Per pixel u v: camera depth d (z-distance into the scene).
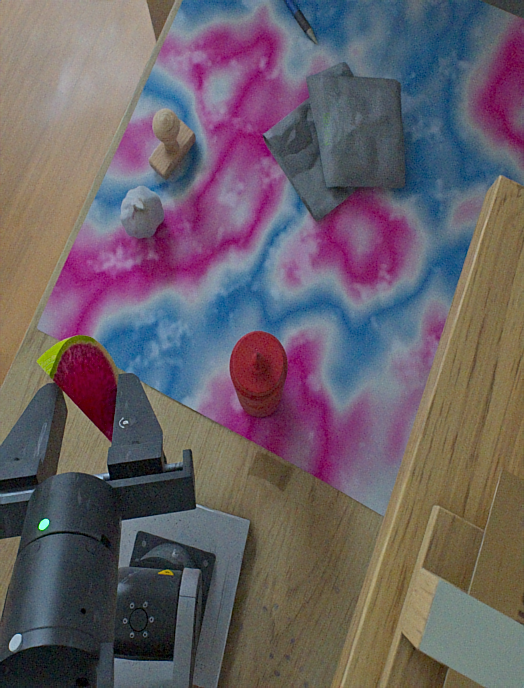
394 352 0.660
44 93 1.661
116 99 1.661
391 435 0.644
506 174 0.702
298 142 0.693
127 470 0.355
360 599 0.257
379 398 0.651
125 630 0.453
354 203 0.692
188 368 0.654
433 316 0.669
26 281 1.560
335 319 0.667
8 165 1.620
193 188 0.694
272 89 0.719
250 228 0.686
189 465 0.356
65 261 0.675
